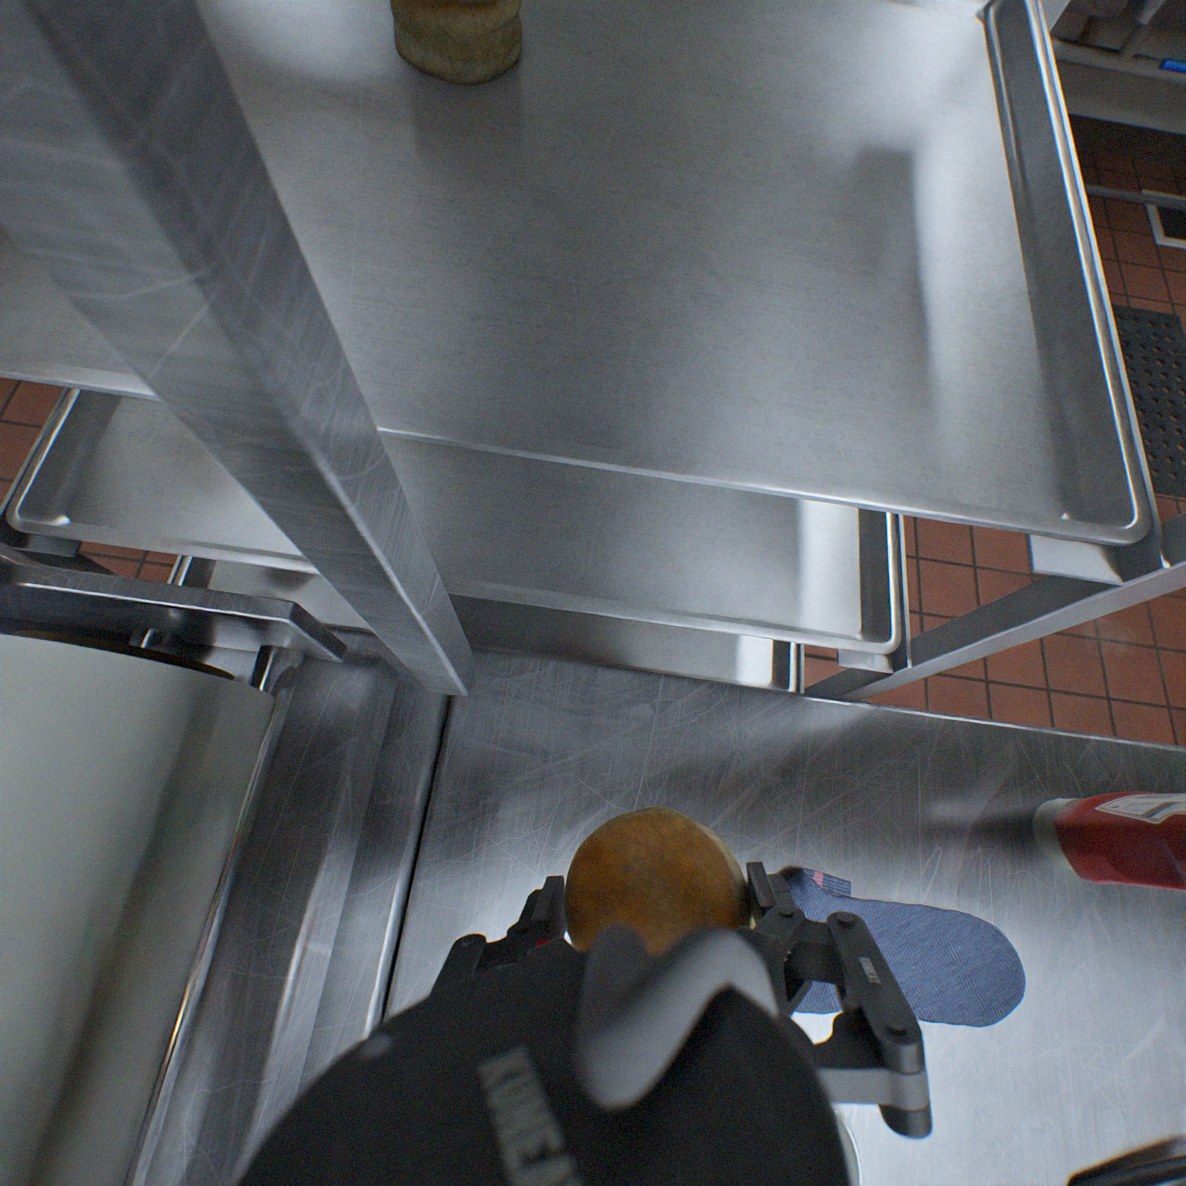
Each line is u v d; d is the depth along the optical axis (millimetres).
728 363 310
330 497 160
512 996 79
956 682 1441
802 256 341
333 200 325
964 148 386
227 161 94
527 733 436
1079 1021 403
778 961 190
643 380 302
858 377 314
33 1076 194
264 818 335
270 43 364
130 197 82
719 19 411
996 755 461
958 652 412
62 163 78
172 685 238
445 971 199
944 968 403
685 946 70
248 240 103
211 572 658
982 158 384
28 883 201
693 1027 69
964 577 1540
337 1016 369
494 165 345
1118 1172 370
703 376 306
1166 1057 400
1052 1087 389
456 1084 66
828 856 425
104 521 460
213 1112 290
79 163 78
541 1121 59
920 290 340
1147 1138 384
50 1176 197
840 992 195
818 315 327
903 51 417
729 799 433
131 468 477
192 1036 299
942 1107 380
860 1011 163
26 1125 192
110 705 223
